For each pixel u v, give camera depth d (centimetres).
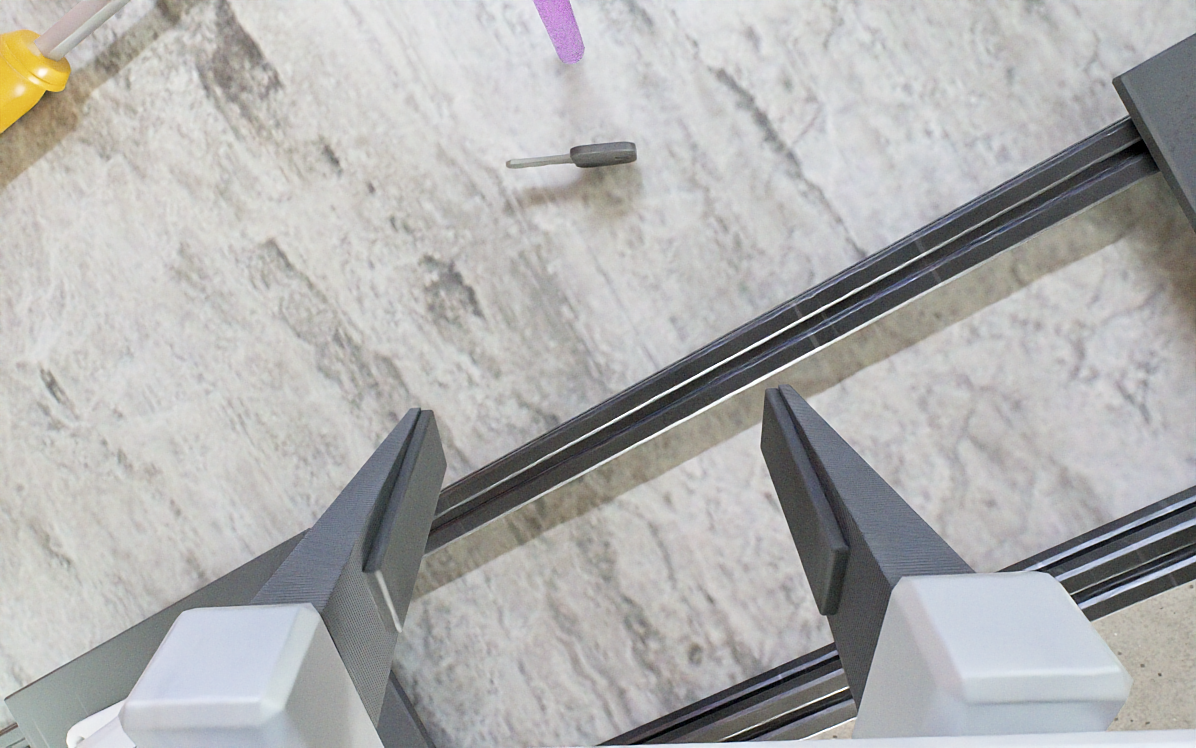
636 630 27.0
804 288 24.6
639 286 25.6
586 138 25.3
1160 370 23.0
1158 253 22.7
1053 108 22.7
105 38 28.1
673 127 24.8
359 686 7.1
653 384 23.8
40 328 30.0
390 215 26.9
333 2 26.4
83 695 28.5
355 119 26.7
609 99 25.0
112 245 29.0
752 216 24.6
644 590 26.7
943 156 23.4
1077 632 5.1
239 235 28.0
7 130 29.3
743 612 26.2
